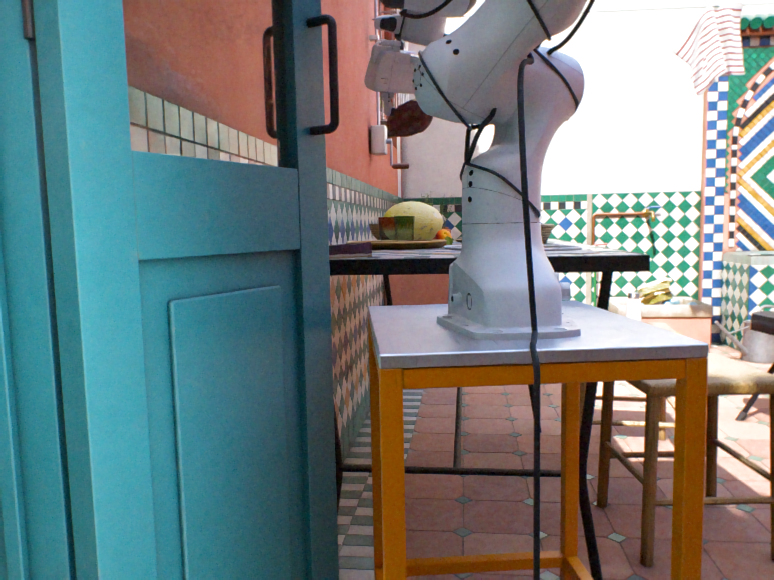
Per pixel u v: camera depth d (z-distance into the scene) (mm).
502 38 772
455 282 894
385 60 1144
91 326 643
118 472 677
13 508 671
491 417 2651
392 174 3785
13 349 665
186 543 772
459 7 1054
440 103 813
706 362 714
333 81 932
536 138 844
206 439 795
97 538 657
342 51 2258
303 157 948
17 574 678
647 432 1464
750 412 2644
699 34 2814
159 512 743
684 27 4061
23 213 648
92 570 665
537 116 847
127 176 676
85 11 627
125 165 673
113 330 666
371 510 1807
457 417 1655
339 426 2111
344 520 1749
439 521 1732
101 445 658
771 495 1485
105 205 653
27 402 669
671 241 4202
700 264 4170
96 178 643
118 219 668
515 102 837
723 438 2345
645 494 1474
